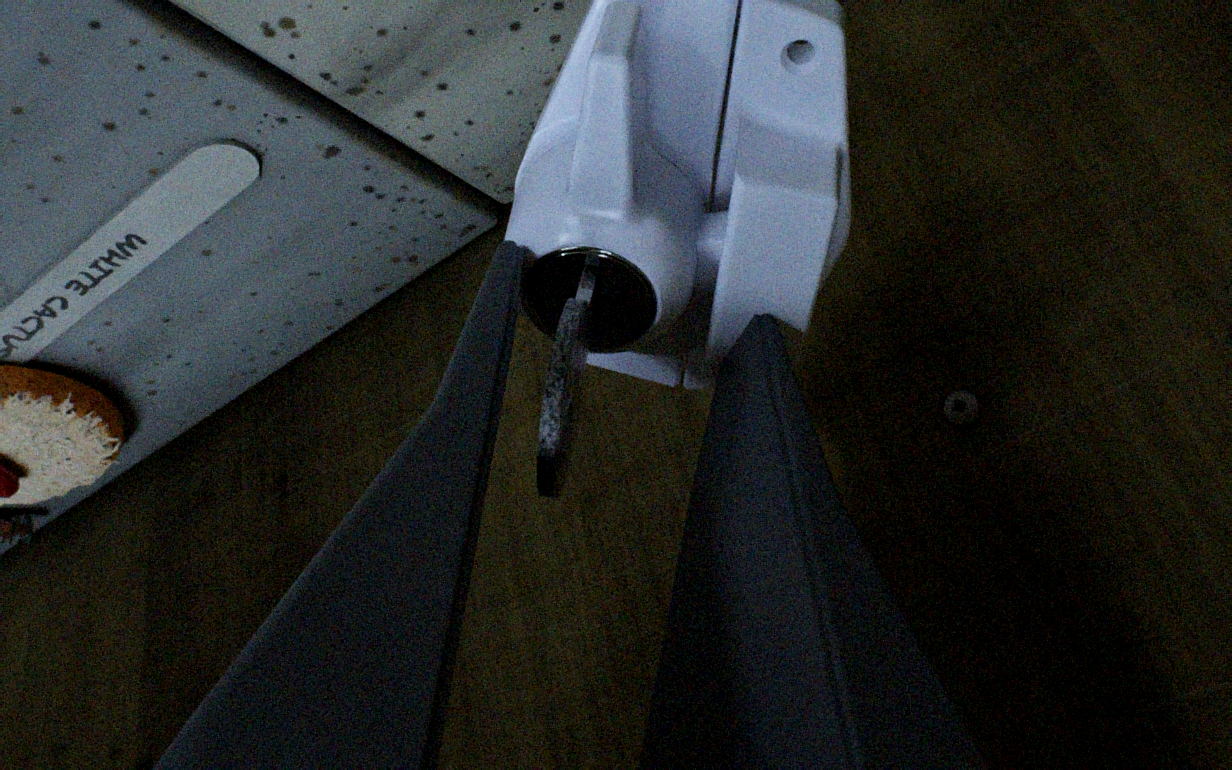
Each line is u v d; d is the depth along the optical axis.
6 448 0.287
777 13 0.129
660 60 0.136
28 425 0.281
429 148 0.259
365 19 0.222
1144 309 0.182
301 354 0.317
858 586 0.111
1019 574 0.176
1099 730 0.161
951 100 0.220
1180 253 0.182
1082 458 0.178
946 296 0.204
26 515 0.344
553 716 0.218
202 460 0.325
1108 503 0.173
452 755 0.228
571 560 0.230
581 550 0.230
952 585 0.182
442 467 0.102
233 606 0.290
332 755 0.080
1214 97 0.189
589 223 0.130
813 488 0.119
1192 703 0.155
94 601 0.329
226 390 0.317
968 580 0.181
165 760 0.076
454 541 0.097
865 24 0.242
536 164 0.143
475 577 0.244
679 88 0.138
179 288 0.273
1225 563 0.160
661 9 0.132
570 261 0.132
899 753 0.098
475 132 0.258
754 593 0.120
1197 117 0.189
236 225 0.258
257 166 0.241
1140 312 0.182
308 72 0.230
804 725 0.104
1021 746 0.166
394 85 0.239
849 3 0.247
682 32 0.133
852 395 0.207
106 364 0.292
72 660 0.324
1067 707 0.165
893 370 0.204
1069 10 0.213
